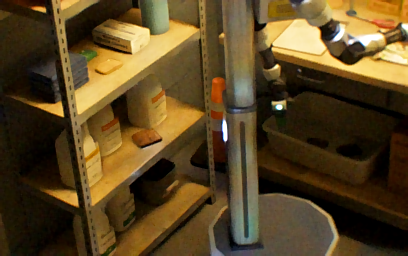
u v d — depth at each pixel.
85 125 3.418
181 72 4.329
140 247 3.742
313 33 3.571
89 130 3.571
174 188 4.028
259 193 4.137
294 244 3.421
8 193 3.545
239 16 2.917
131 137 3.726
